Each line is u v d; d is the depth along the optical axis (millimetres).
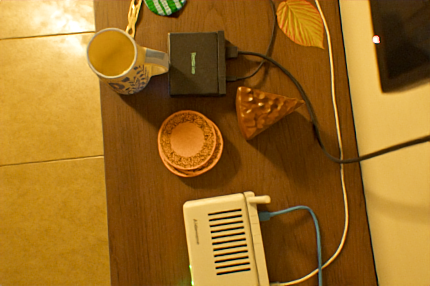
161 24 538
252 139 521
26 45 1102
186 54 506
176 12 540
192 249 471
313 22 533
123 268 504
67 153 1069
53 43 1103
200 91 501
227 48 514
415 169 385
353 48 508
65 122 1078
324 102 526
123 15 540
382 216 470
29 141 1073
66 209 1053
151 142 521
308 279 502
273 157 518
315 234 507
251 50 534
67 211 1053
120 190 514
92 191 1058
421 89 362
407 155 397
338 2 547
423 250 388
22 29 1107
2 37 1105
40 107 1083
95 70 436
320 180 515
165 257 505
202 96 515
